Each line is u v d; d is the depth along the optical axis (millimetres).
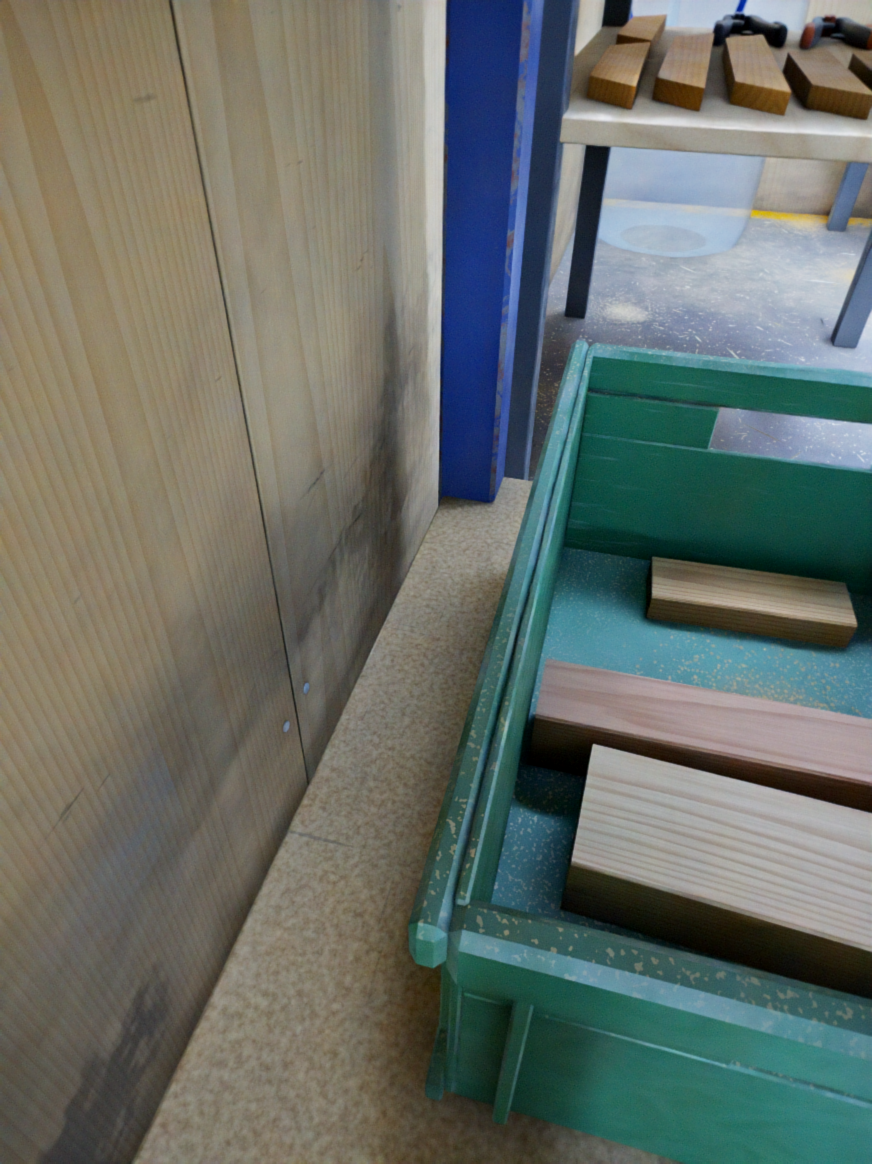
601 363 490
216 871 461
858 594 555
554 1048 263
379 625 730
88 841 325
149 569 331
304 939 373
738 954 352
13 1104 310
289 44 369
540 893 381
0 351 233
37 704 278
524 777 432
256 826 511
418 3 530
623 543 576
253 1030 343
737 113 687
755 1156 280
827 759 391
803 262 1706
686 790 375
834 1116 242
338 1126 317
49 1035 325
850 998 198
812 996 197
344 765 449
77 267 258
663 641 515
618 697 419
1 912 280
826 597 519
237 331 368
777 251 1760
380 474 642
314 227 431
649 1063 251
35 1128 329
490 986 217
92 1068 364
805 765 388
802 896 336
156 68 280
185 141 303
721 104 718
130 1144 419
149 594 335
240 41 329
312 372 464
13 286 234
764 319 1465
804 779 390
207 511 371
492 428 606
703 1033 203
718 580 530
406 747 459
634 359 484
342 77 432
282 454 443
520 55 446
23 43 223
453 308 551
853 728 406
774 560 554
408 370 668
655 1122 283
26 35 224
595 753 390
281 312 409
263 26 344
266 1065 333
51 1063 330
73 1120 357
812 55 827
